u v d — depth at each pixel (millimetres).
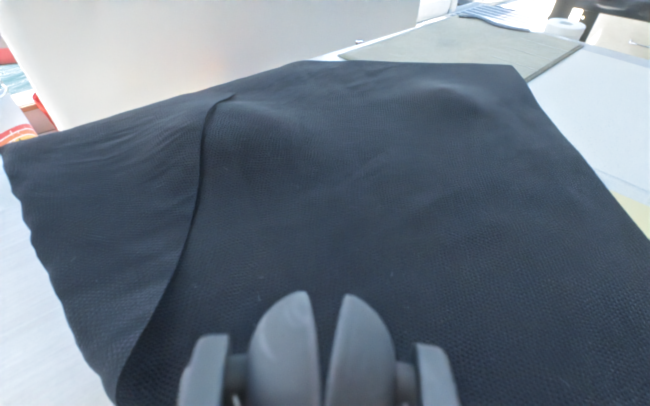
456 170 276
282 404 59
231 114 290
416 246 219
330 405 58
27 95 1528
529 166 283
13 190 234
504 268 208
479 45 482
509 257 213
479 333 178
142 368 162
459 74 404
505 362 168
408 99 353
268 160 268
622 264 211
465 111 333
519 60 444
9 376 159
